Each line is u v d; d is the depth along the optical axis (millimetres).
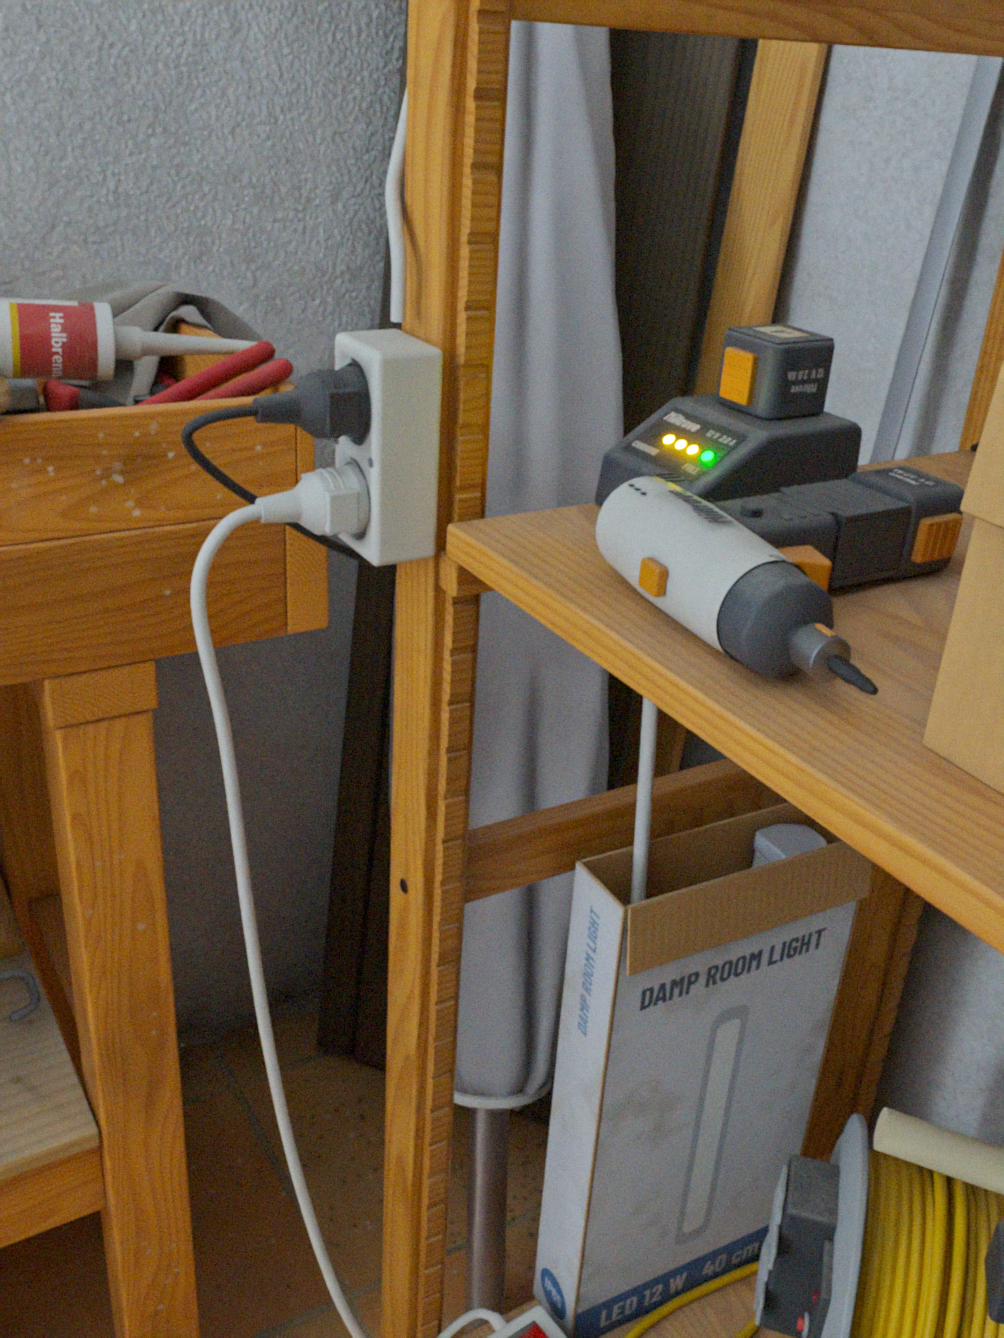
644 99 1120
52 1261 1279
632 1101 890
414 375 629
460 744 747
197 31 1108
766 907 858
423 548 674
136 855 840
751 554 516
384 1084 1521
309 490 647
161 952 883
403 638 741
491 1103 1123
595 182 1029
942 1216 825
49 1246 1294
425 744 744
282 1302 1253
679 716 523
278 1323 1233
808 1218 859
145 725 803
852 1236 809
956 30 740
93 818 811
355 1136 1447
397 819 800
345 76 1186
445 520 684
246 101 1153
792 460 665
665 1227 982
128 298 948
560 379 1033
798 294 1130
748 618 497
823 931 915
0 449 687
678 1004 868
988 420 416
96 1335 1210
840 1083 1195
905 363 988
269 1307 1247
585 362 1042
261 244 1213
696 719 513
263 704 1429
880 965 1119
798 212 1111
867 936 1126
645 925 808
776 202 1094
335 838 1458
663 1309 1020
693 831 884
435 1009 830
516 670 1060
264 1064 1539
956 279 984
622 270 1168
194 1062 1535
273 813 1499
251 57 1138
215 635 798
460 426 655
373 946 1484
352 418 630
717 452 656
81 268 1137
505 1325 968
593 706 1072
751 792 939
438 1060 851
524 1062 1119
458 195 610
